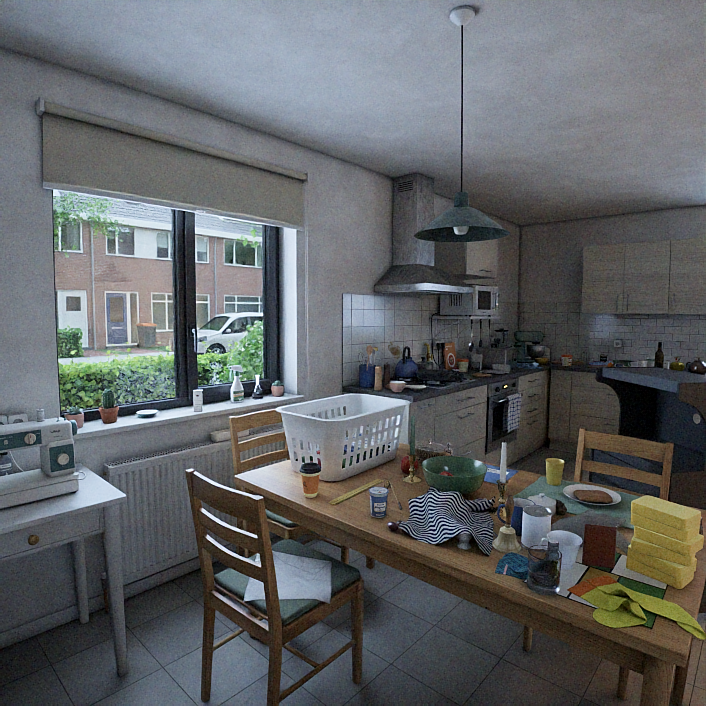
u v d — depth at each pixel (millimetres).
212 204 2490
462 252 3903
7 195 1812
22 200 1853
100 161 2053
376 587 2398
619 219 4795
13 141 1811
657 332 4615
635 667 973
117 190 2118
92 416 2275
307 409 2154
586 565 1225
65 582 2051
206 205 2464
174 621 2096
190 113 2379
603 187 3801
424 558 1302
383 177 3579
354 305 3402
